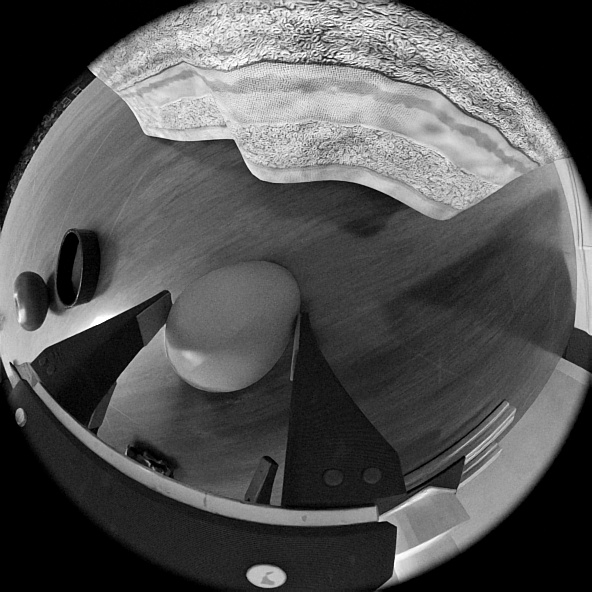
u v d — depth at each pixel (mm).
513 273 144
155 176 120
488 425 162
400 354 147
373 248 135
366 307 140
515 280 145
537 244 141
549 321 162
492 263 141
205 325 79
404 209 131
